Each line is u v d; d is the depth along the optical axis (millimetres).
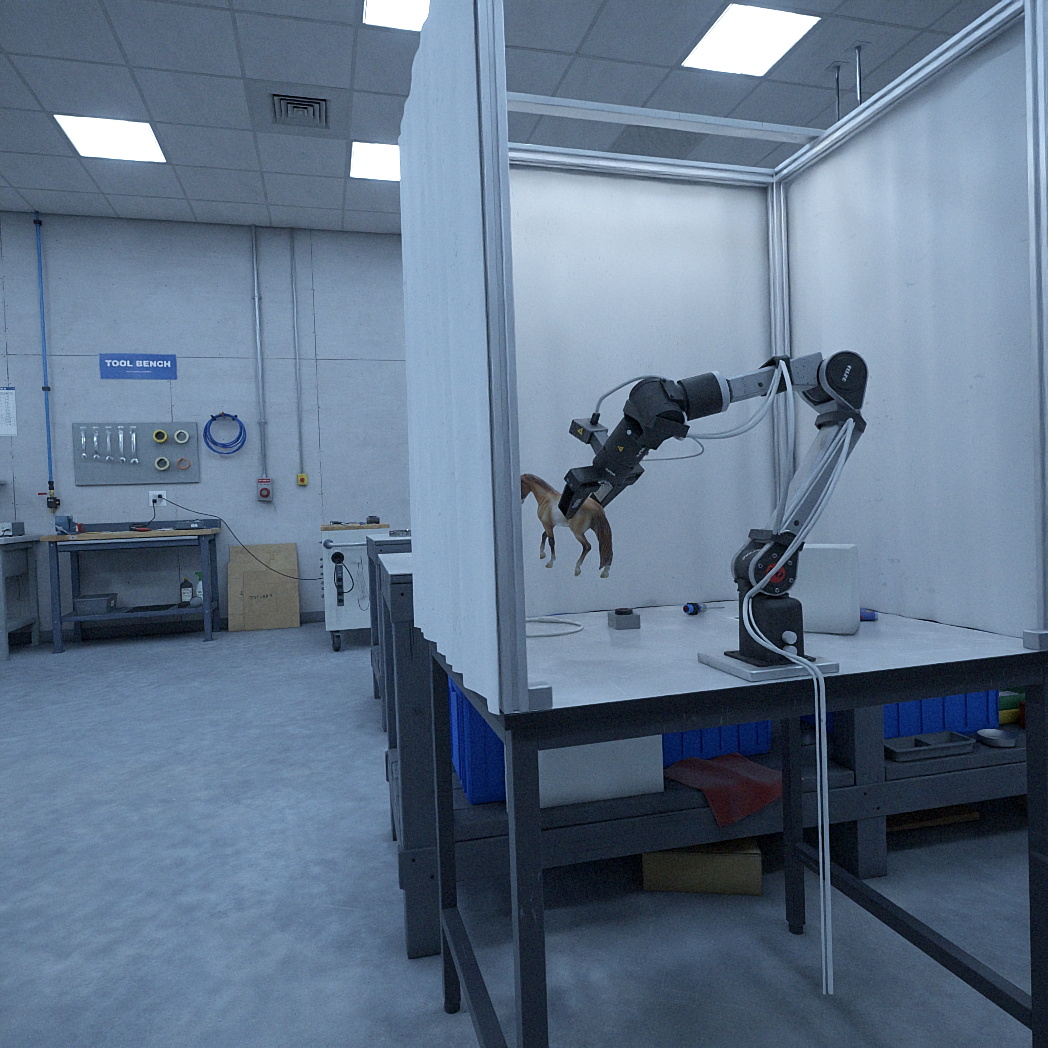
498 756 1797
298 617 6451
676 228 1647
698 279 1666
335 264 6671
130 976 1635
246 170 5422
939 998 1470
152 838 2329
